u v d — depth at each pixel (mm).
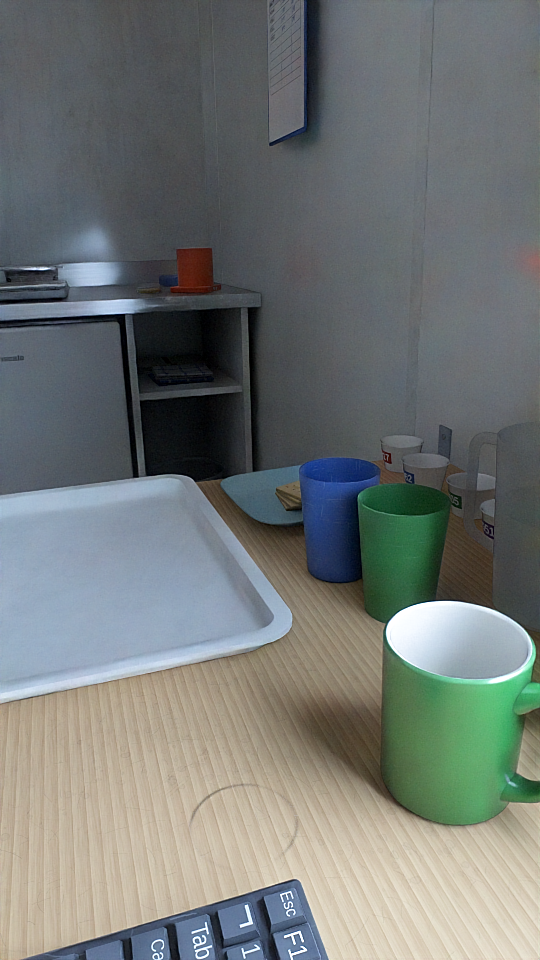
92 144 2031
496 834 361
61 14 1904
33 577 646
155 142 2080
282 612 540
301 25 1188
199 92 2071
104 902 328
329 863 347
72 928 315
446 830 364
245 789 395
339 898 328
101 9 1929
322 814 377
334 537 609
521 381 790
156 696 478
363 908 322
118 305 1625
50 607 592
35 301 1624
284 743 431
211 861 349
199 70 2052
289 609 544
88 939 310
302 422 1544
